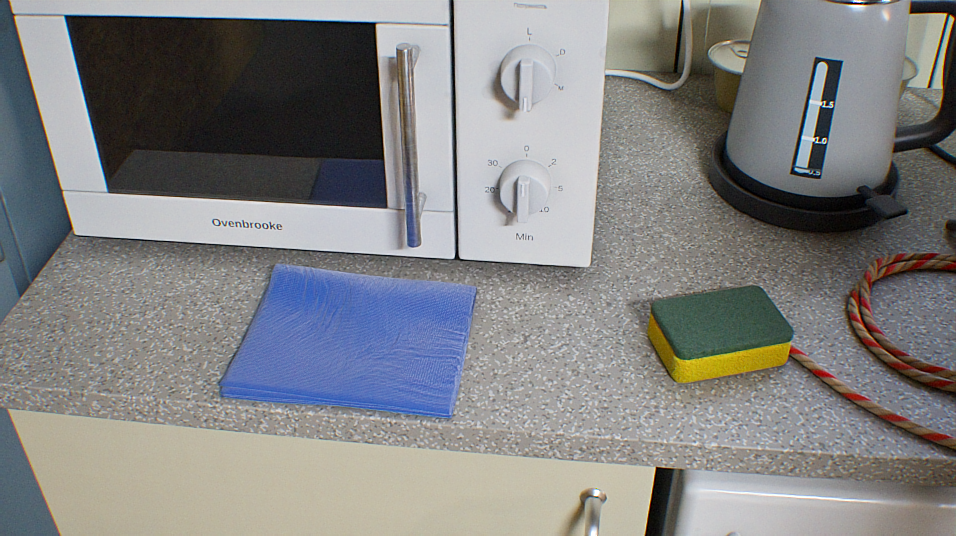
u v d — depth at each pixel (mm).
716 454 699
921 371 751
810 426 707
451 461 781
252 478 824
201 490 842
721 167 959
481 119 763
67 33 759
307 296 811
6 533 1077
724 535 772
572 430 707
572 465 768
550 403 729
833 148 864
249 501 843
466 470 785
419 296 813
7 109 811
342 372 746
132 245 893
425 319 797
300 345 772
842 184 882
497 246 833
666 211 931
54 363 766
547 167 782
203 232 861
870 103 846
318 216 836
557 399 732
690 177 979
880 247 883
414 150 738
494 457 772
